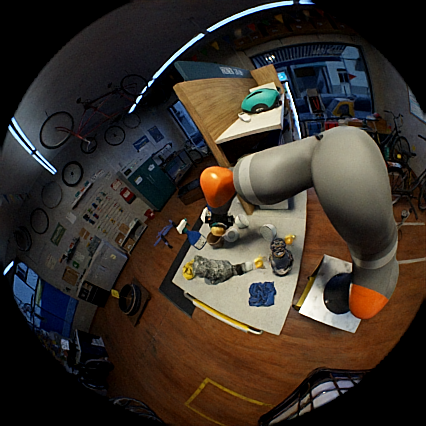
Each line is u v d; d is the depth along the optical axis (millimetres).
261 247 719
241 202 843
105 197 2678
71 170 1810
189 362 808
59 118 716
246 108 651
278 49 1242
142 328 1346
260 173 241
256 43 1201
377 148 70
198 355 873
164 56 1434
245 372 574
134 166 2931
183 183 4299
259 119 517
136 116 2957
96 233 2470
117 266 2539
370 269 126
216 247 873
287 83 1575
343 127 110
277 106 611
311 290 501
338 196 105
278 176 226
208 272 625
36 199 965
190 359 842
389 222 69
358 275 163
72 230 1894
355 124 1445
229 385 466
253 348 781
